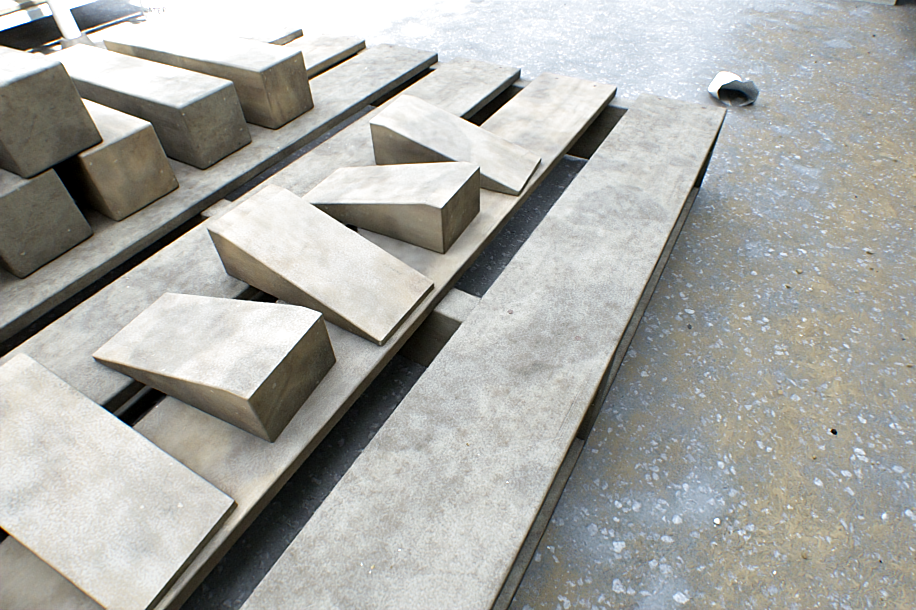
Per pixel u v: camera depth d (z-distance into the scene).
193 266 0.541
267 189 0.533
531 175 0.645
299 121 0.776
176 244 0.569
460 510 0.351
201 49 0.761
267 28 1.102
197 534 0.334
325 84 0.874
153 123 0.670
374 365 0.443
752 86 1.063
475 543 0.335
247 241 0.483
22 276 0.531
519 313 0.481
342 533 0.342
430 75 0.889
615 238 0.556
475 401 0.413
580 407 0.407
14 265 0.521
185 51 0.757
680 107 0.779
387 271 0.498
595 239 0.556
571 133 0.727
